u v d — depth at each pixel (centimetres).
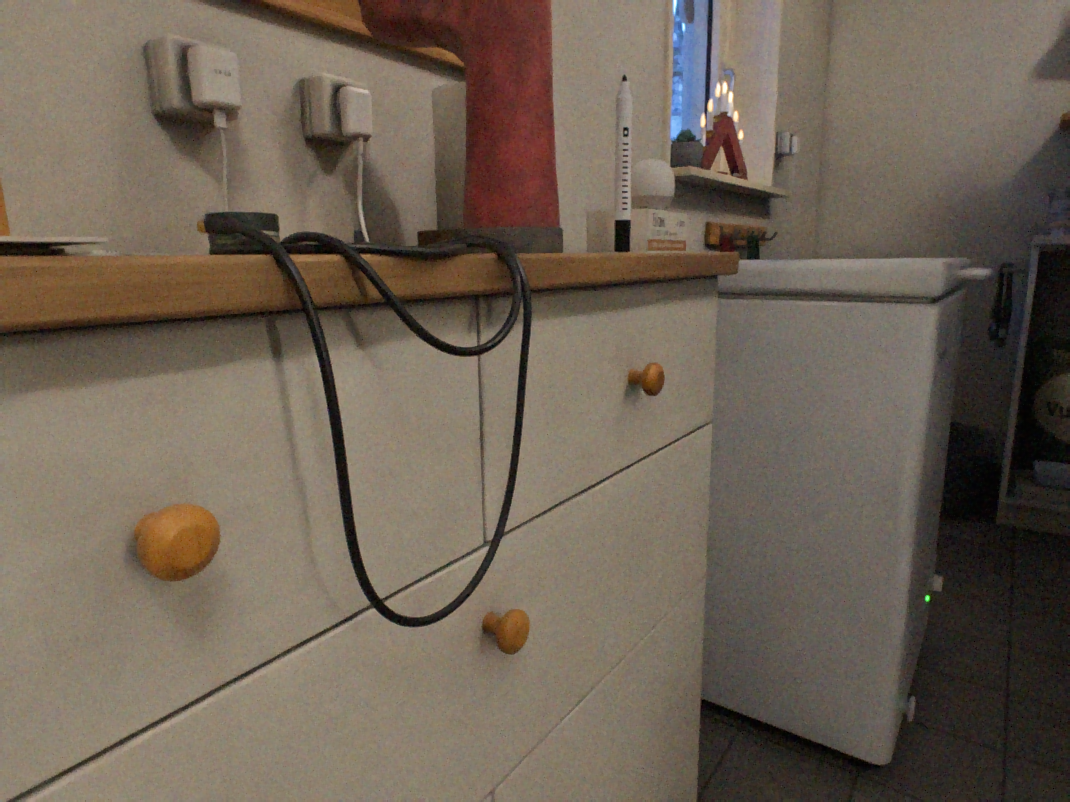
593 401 59.8
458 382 44.9
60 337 25.9
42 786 27.4
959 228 244.5
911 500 100.0
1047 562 188.4
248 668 34.2
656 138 150.9
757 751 118.3
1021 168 231.2
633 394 66.1
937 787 109.8
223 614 32.7
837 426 103.7
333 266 33.4
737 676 121.3
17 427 25.1
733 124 180.6
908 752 117.5
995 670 140.2
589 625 63.9
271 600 34.9
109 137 62.3
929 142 245.2
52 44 58.0
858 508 104.0
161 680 30.6
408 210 93.2
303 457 35.5
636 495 69.2
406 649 43.6
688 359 76.4
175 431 29.9
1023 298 237.2
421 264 38.2
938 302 97.7
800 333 104.5
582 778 66.2
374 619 41.0
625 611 70.0
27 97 56.9
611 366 61.8
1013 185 233.3
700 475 83.5
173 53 61.7
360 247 35.3
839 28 255.4
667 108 151.6
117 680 29.0
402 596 42.8
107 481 27.8
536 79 50.8
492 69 50.8
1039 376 224.4
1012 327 240.5
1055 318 231.6
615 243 64.8
